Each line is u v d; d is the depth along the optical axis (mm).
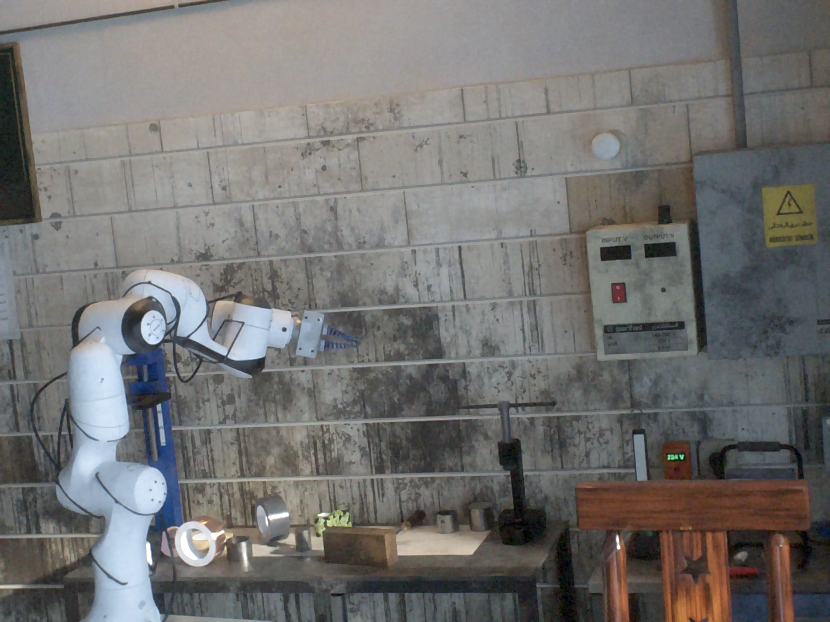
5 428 4031
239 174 3727
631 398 3511
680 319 3321
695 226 3412
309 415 3761
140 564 2991
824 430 3286
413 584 3259
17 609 4100
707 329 3305
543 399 3575
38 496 4030
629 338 3360
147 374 3738
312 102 3665
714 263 3281
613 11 3419
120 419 2953
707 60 3372
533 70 3492
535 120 3487
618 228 3338
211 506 3879
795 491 2733
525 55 3493
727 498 2773
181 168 3771
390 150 3602
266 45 3680
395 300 3651
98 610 2970
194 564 3497
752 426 3436
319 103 3640
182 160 3767
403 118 3581
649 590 3149
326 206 3670
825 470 3298
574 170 3476
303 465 3785
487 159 3534
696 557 2811
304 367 3747
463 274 3591
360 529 3391
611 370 3516
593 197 3472
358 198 3643
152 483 2925
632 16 3408
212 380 3828
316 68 3650
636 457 3312
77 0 3814
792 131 3320
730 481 2783
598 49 3441
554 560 3622
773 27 3320
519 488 3461
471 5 3515
